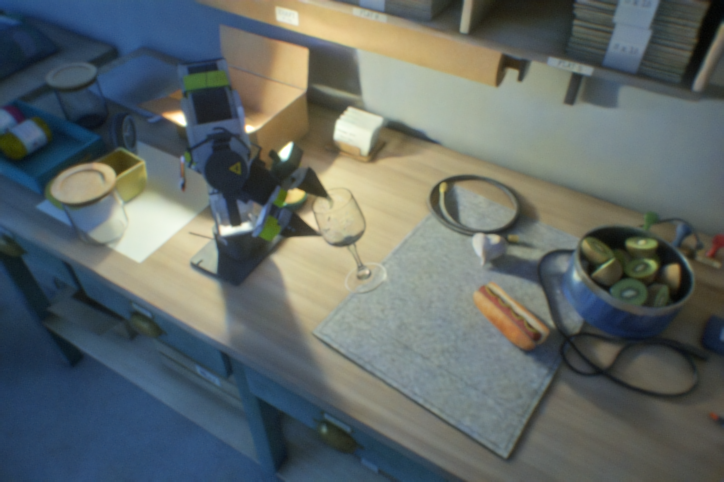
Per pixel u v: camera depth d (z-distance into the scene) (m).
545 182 1.351
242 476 1.748
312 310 1.078
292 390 0.987
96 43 1.949
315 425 1.074
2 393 1.951
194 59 1.777
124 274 1.143
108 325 1.674
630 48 0.830
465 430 0.902
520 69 1.088
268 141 1.351
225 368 1.148
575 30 0.857
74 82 1.401
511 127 1.329
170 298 1.099
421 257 1.171
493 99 1.308
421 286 1.115
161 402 1.926
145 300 1.099
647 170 1.218
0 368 2.021
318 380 0.971
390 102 1.473
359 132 1.395
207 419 1.583
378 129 1.433
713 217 1.206
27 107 1.505
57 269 1.325
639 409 0.933
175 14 1.695
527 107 1.275
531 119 1.289
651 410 0.931
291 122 1.408
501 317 1.011
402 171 1.381
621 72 0.851
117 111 1.571
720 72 1.029
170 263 1.164
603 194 1.311
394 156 1.424
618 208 1.285
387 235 1.223
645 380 0.971
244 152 0.787
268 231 0.798
